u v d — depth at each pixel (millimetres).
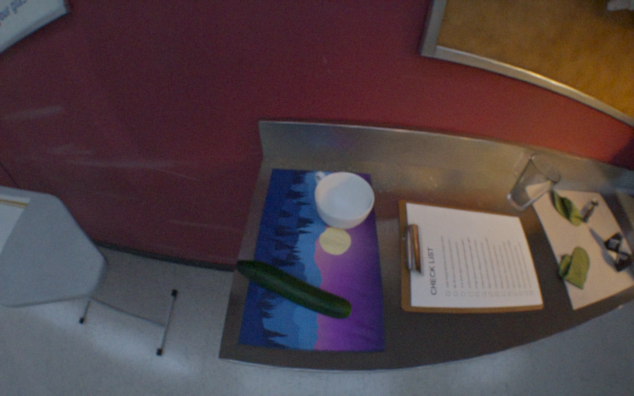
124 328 998
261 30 369
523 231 438
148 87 449
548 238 422
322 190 451
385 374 951
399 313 348
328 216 391
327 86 451
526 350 928
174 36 368
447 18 313
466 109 457
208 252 1111
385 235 442
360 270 397
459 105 452
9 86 378
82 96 450
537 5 252
